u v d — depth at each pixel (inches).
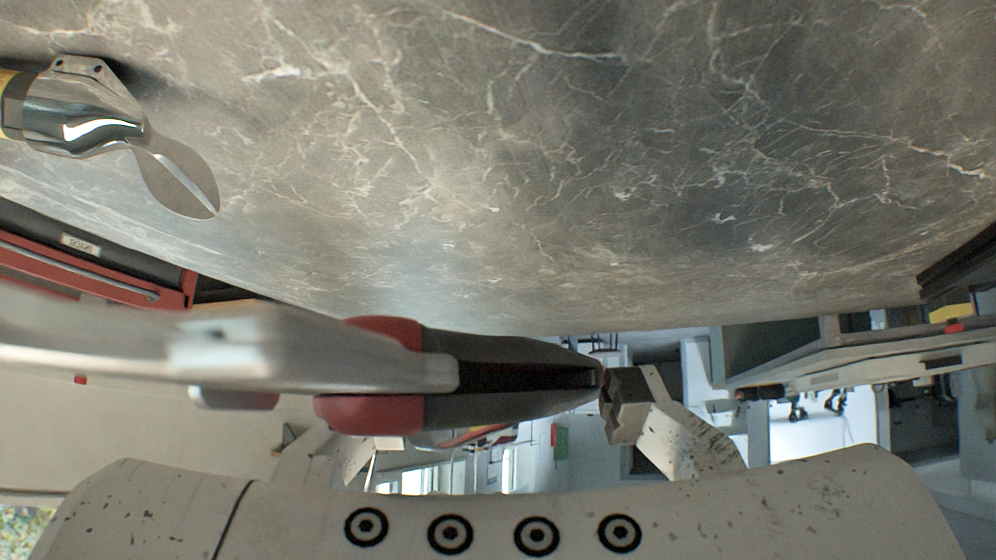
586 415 252.69
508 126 9.88
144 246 17.98
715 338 106.18
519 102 9.02
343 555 2.47
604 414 4.90
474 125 9.88
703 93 8.16
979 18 4.05
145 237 16.82
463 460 116.00
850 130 8.35
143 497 2.58
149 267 25.38
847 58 6.27
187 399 46.65
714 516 2.69
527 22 6.84
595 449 244.63
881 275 18.94
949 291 16.14
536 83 8.40
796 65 6.83
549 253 18.06
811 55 6.48
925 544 2.04
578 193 12.94
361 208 14.31
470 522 2.75
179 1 5.72
